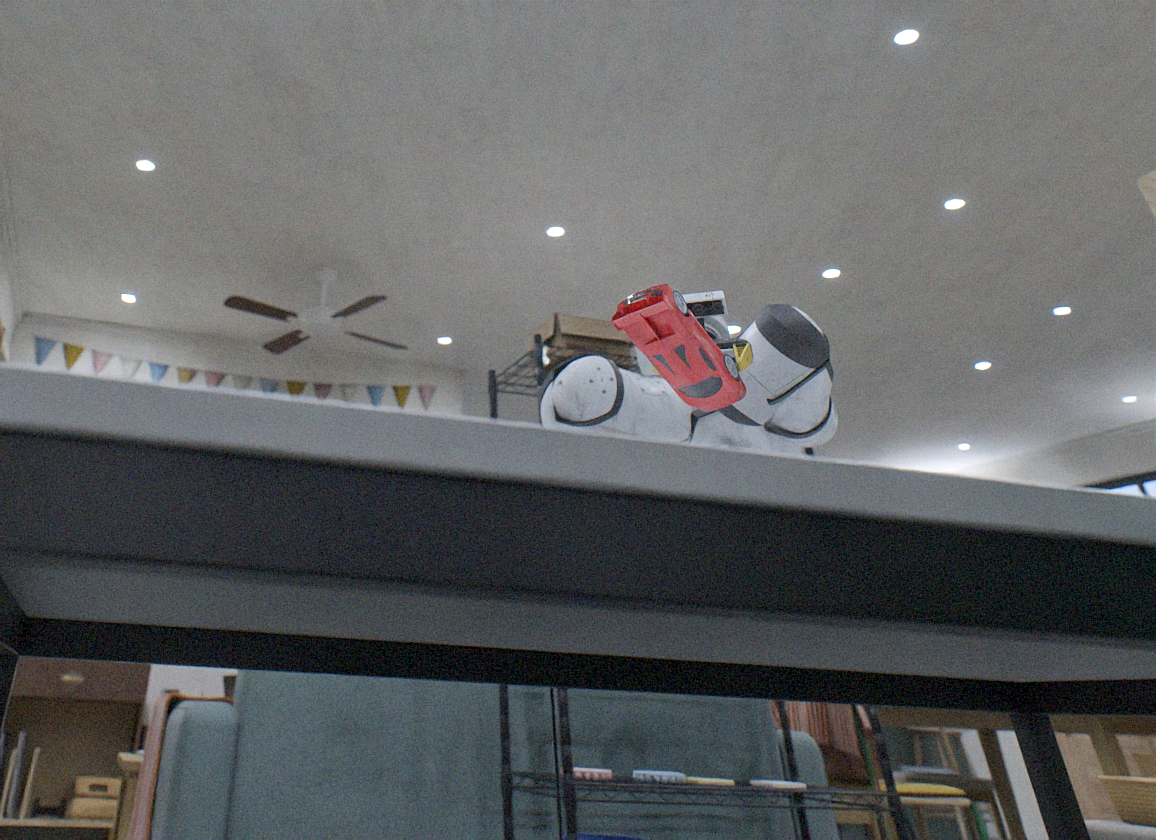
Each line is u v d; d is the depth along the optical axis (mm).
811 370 1225
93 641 1318
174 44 3434
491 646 1427
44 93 3748
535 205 4383
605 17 3201
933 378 6230
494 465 433
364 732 2330
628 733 2491
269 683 2343
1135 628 480
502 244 4756
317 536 403
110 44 3451
